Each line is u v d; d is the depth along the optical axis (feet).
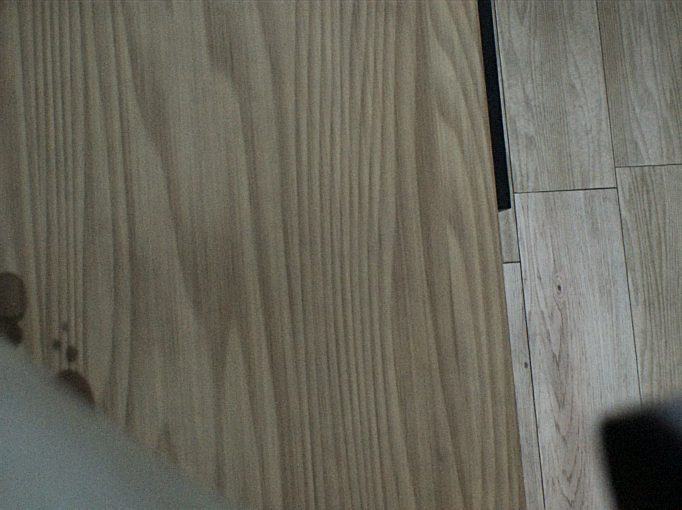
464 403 0.666
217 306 0.630
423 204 0.676
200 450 0.616
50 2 0.627
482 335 0.676
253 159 0.649
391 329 0.659
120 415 0.606
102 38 0.633
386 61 0.683
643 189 3.486
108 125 0.626
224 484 0.617
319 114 0.665
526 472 3.235
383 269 0.663
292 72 0.664
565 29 3.487
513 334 3.284
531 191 3.373
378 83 0.679
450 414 0.662
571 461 3.281
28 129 0.613
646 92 3.543
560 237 3.376
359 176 0.667
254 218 0.644
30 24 0.622
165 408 0.613
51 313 0.603
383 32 0.685
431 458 0.655
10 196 0.605
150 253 0.623
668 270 3.471
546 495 3.242
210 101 0.646
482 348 0.674
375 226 0.665
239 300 0.634
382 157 0.673
